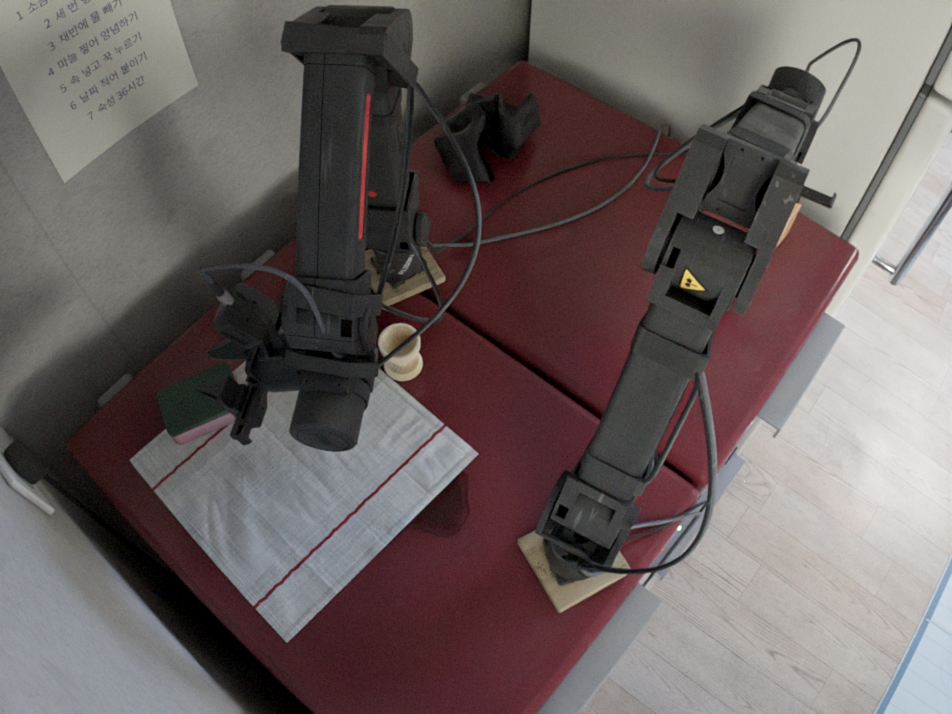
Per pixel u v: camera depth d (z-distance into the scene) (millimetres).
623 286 973
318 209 607
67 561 606
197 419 834
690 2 1025
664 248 551
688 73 1123
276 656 736
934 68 842
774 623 1692
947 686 1589
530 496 829
